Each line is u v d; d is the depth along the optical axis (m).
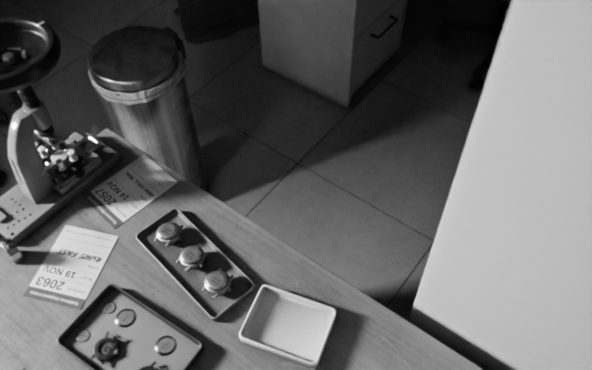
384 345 0.906
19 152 0.980
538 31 0.513
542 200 0.641
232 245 1.024
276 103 2.482
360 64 2.340
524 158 0.618
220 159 2.296
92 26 2.838
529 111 0.574
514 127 0.599
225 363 0.893
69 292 0.973
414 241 2.043
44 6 2.948
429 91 2.506
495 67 0.565
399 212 2.121
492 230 0.726
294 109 2.458
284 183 2.215
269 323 0.928
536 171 0.619
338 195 2.174
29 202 1.064
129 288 0.976
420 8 2.869
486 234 0.738
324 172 2.244
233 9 2.896
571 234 0.648
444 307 0.918
